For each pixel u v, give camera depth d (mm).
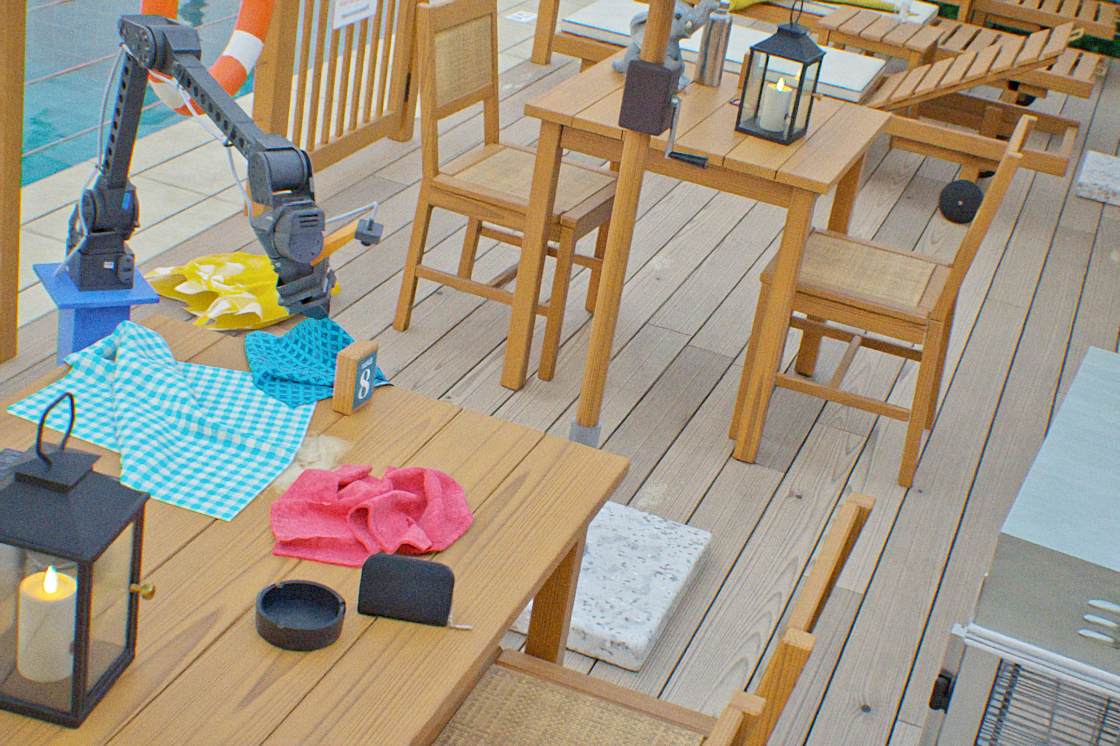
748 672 3438
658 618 3445
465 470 2417
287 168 2443
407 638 2024
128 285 3065
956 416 4731
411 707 1905
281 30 4995
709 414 4492
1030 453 4589
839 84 6322
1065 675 2081
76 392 2438
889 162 6871
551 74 7259
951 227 6241
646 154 3261
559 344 4745
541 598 2562
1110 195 6808
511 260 5257
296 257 2418
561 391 4475
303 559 2142
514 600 2135
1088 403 2458
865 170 6718
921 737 2214
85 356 2485
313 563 2138
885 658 3565
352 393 2494
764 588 3741
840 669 3500
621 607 3457
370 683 1933
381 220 5389
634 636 3370
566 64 7461
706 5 4304
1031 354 5237
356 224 2476
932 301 4197
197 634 1965
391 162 5909
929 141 6247
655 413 4446
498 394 4400
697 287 5300
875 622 3687
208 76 2627
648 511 3970
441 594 2044
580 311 4980
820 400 4683
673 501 4032
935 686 2159
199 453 2336
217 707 1851
